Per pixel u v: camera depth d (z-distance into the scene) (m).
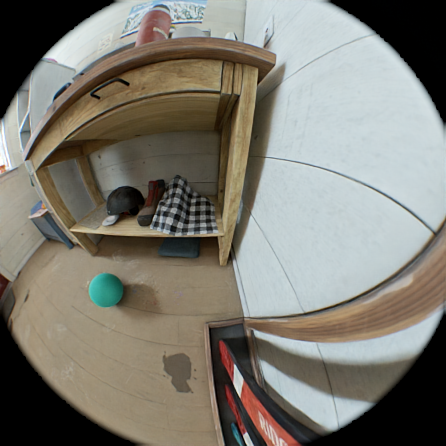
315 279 0.095
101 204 0.501
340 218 0.071
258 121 0.217
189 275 0.488
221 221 0.443
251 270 0.325
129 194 0.367
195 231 0.370
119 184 0.522
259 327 0.169
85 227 0.281
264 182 0.241
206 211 0.459
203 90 0.109
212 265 0.557
